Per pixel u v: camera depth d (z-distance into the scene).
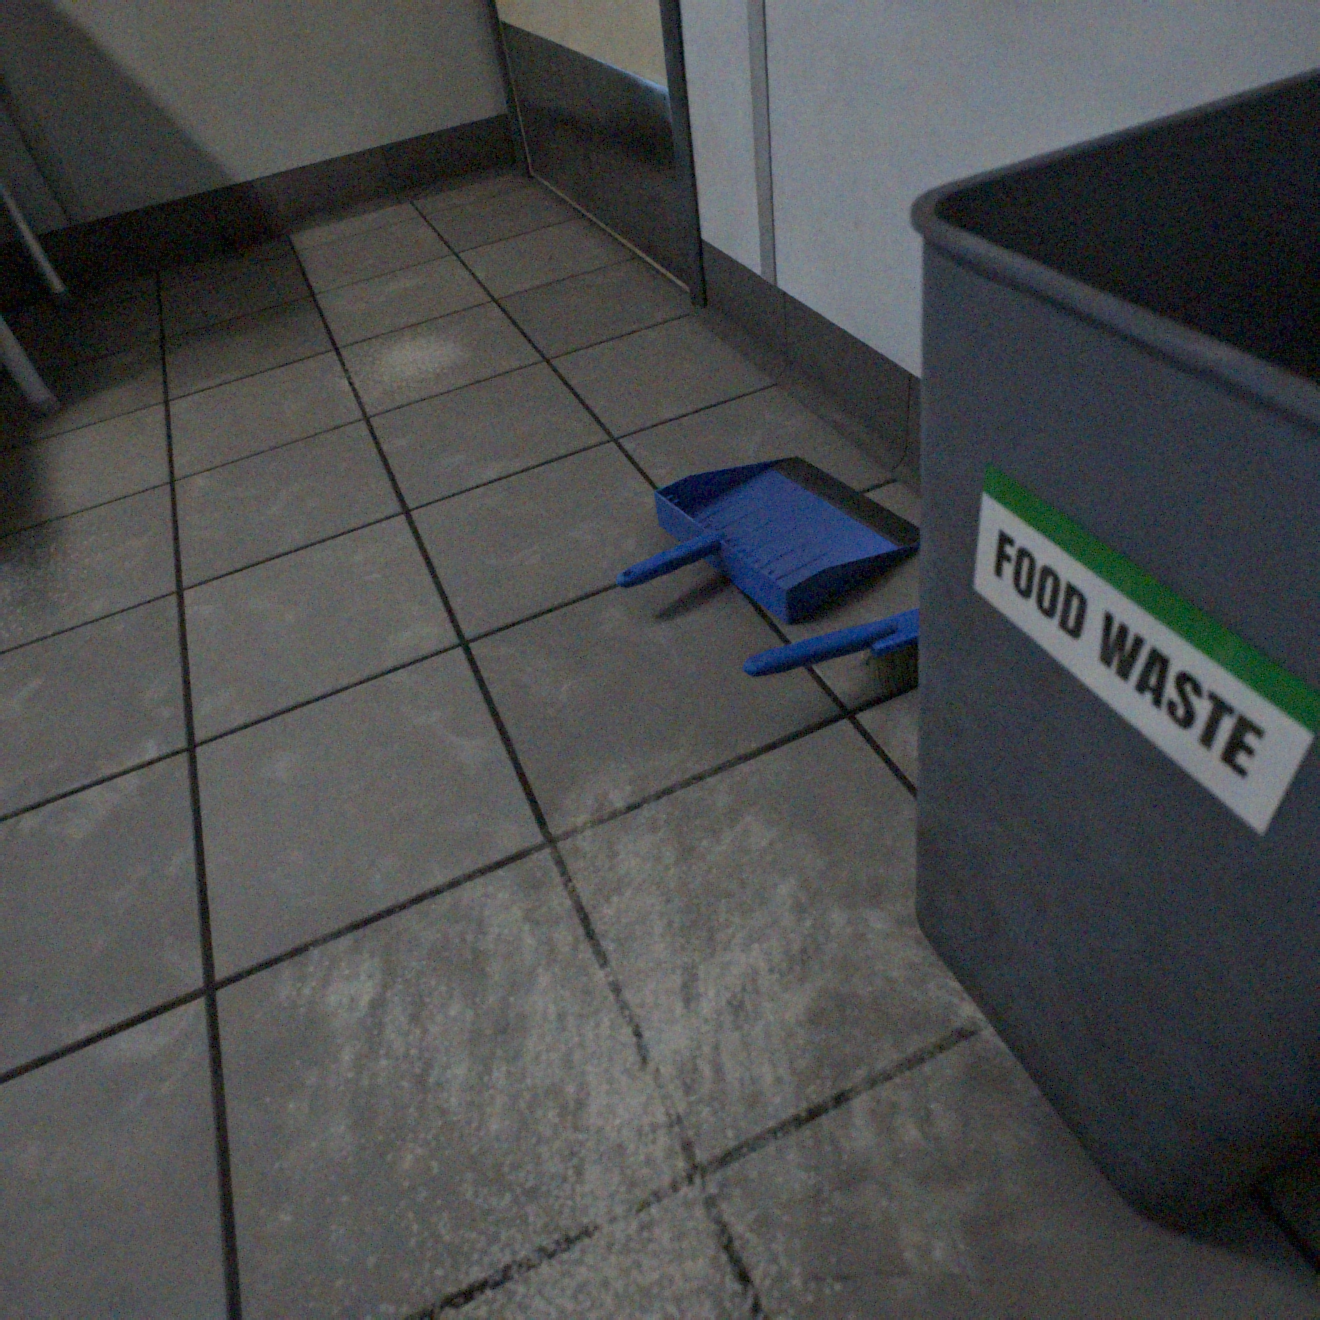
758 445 1.230
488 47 2.104
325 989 0.739
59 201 1.960
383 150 2.145
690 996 0.695
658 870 0.779
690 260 1.507
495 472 1.269
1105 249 0.426
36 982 0.779
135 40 1.857
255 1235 0.615
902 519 1.074
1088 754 0.404
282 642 1.064
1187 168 0.417
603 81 1.585
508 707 0.941
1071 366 0.319
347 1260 0.597
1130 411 0.302
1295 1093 0.381
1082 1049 0.526
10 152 1.884
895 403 1.119
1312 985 0.333
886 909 0.725
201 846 0.865
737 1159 0.612
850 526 1.071
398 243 2.006
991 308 0.345
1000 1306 0.535
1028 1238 0.557
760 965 0.706
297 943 0.773
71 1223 0.636
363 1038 0.705
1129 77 0.674
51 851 0.882
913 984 0.679
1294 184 0.448
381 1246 0.600
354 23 1.980
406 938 0.763
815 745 0.853
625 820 0.820
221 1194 0.638
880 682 0.898
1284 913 0.330
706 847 0.789
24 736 1.007
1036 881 0.496
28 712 1.035
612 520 1.150
